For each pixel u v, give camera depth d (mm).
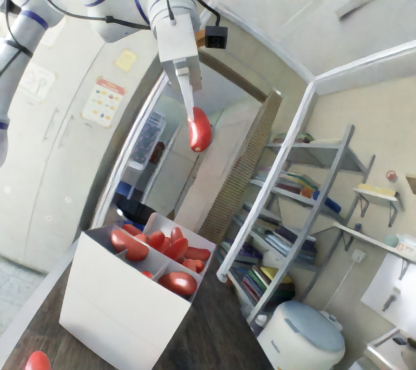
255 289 1127
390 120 1040
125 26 311
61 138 804
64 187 894
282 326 732
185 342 384
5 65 393
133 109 1141
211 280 744
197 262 442
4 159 516
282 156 760
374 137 1130
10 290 737
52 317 273
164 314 235
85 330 259
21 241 852
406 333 547
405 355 415
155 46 884
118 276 247
